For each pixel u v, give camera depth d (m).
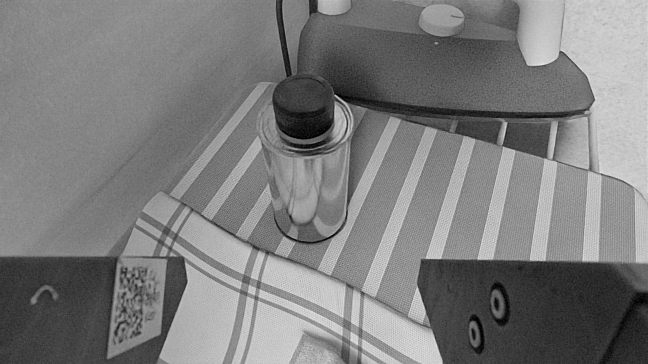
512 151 0.381
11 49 0.253
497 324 0.085
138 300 0.100
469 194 0.351
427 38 0.396
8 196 0.281
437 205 0.345
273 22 0.525
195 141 0.455
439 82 0.406
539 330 0.071
